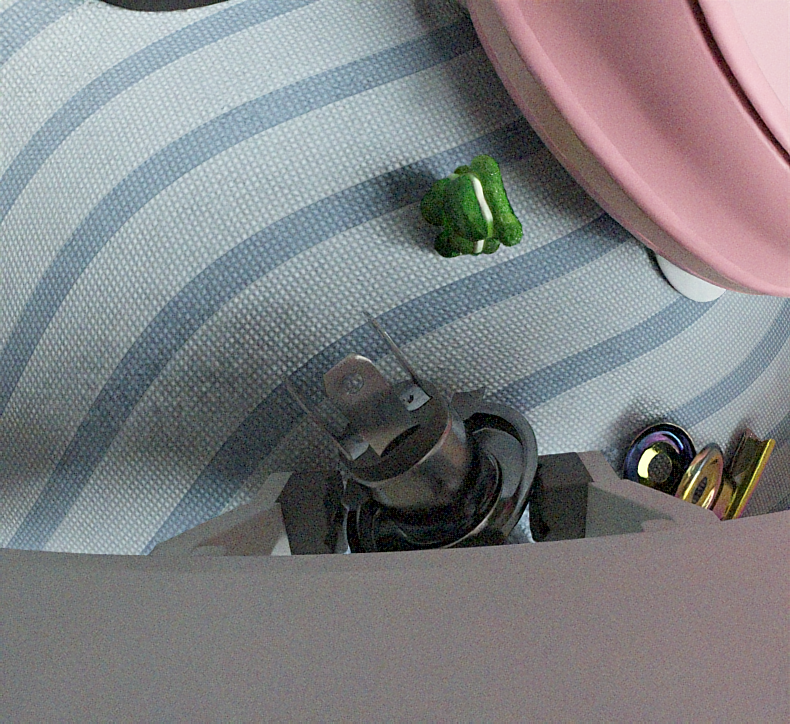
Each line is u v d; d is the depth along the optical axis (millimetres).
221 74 97
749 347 126
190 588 56
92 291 107
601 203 89
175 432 117
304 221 108
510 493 95
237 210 106
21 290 104
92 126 96
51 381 111
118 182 101
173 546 82
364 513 113
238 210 106
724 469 122
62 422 113
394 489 89
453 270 114
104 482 118
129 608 53
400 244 112
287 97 100
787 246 69
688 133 61
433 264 113
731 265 81
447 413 91
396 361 118
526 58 70
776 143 52
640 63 57
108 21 89
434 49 100
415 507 92
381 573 55
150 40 92
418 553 59
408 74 101
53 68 90
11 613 52
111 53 91
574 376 123
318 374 117
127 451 117
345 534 111
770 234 68
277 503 96
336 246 110
